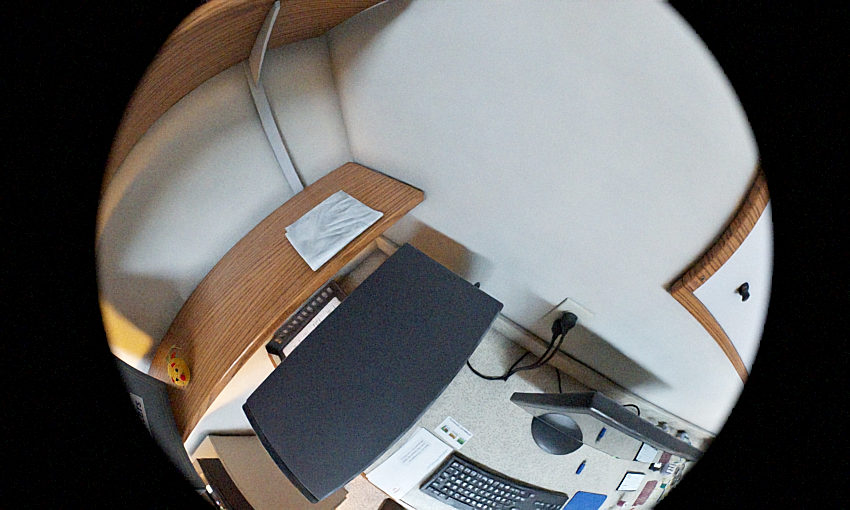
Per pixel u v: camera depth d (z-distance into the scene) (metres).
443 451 0.337
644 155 0.106
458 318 0.227
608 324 0.258
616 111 0.103
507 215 0.286
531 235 0.278
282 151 0.300
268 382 0.162
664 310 0.155
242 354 0.164
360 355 0.199
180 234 0.169
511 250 0.328
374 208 0.325
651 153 0.099
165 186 0.110
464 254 0.432
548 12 0.071
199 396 0.095
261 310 0.207
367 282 0.260
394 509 0.280
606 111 0.111
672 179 0.092
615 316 0.238
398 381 0.182
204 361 0.136
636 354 0.231
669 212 0.110
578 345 0.353
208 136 0.157
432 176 0.337
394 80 0.235
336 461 0.115
